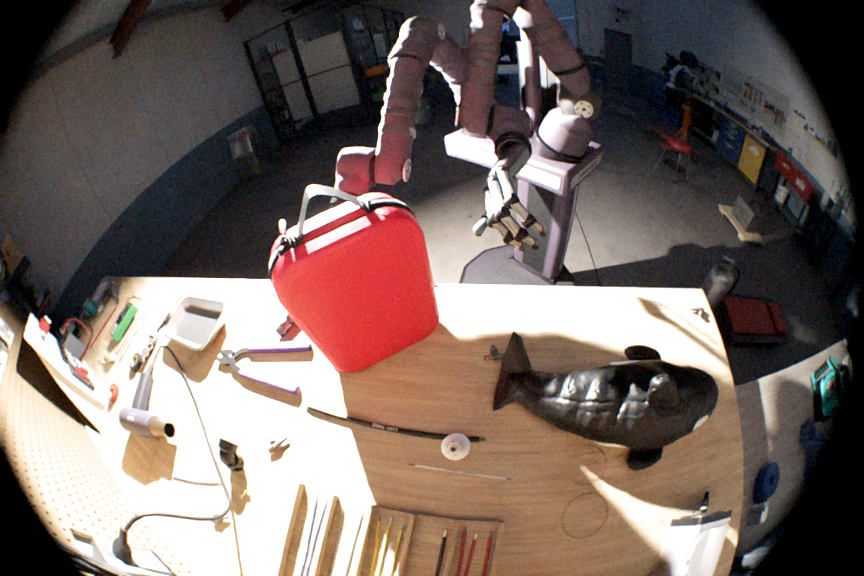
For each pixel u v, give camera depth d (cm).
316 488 33.8
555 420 32.6
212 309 63.3
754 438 22.2
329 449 38.9
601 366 33.9
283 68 370.3
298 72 377.7
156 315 70.0
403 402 43.1
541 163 67.2
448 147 90.0
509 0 32.0
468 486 32.4
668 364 30.4
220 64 293.2
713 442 22.8
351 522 29.8
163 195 265.0
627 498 24.2
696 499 17.9
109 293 87.8
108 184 174.7
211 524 28.0
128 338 65.3
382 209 33.1
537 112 74.4
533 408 35.5
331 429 41.3
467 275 145.1
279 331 54.0
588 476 28.9
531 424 36.8
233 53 309.2
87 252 158.2
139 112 188.2
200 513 29.2
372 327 41.5
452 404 41.5
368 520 28.7
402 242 34.1
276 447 38.7
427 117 395.2
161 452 37.7
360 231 31.2
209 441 39.8
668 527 17.4
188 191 307.6
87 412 36.5
